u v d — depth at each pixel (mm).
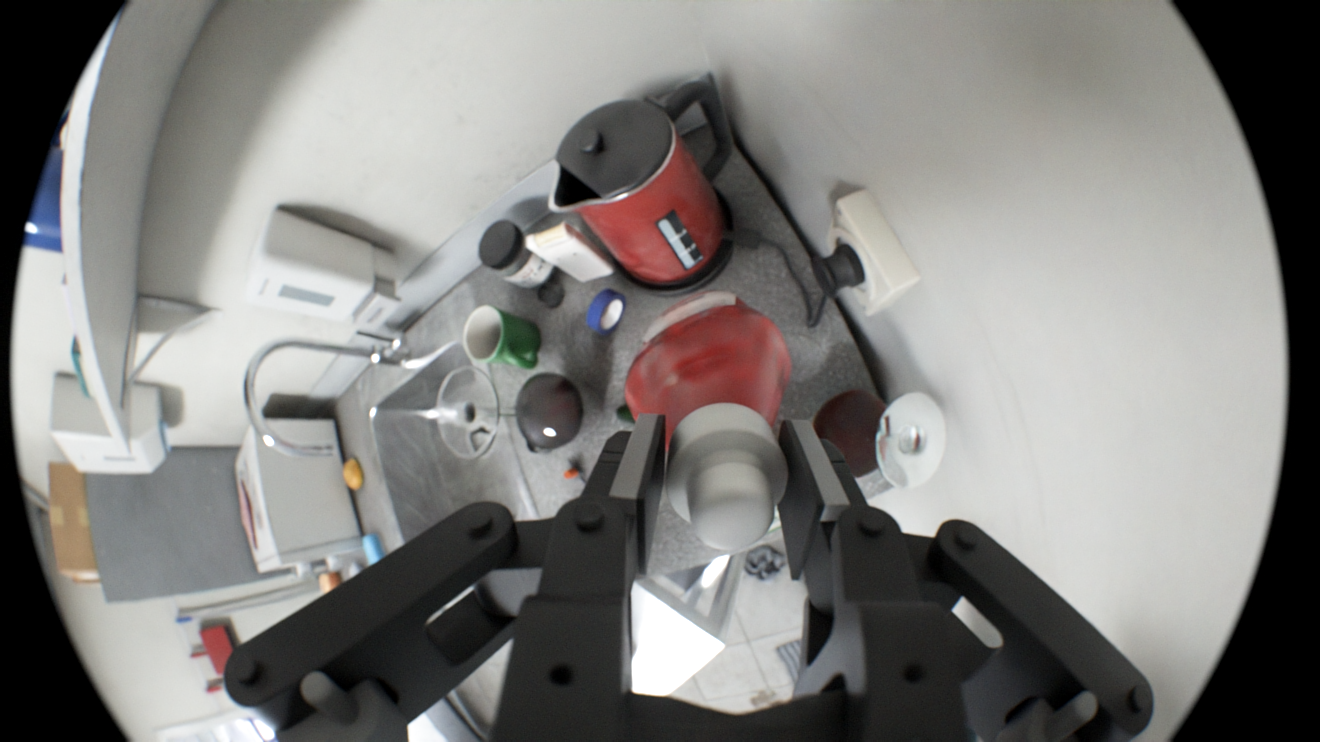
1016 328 131
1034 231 92
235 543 537
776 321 445
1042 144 64
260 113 165
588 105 405
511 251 462
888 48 113
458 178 428
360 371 737
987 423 191
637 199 299
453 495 817
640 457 76
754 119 383
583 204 302
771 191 508
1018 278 116
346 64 193
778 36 200
